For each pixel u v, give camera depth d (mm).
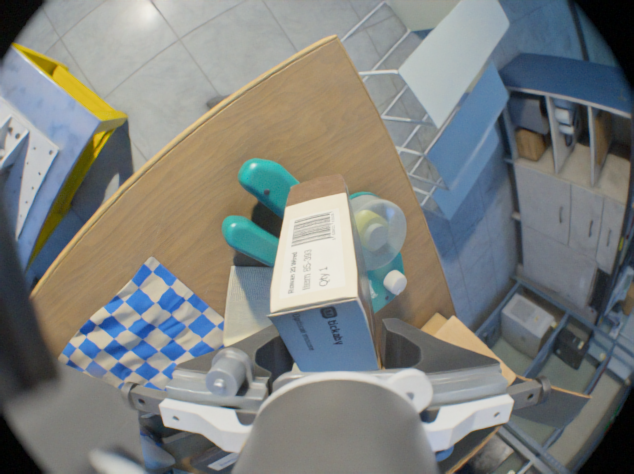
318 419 65
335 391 78
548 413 396
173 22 753
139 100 812
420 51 595
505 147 1592
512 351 2151
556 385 1696
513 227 1950
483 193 1645
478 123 947
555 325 1665
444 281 507
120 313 294
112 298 286
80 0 562
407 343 153
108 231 263
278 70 278
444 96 666
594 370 1529
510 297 2082
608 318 1604
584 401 281
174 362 342
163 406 100
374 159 360
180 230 296
